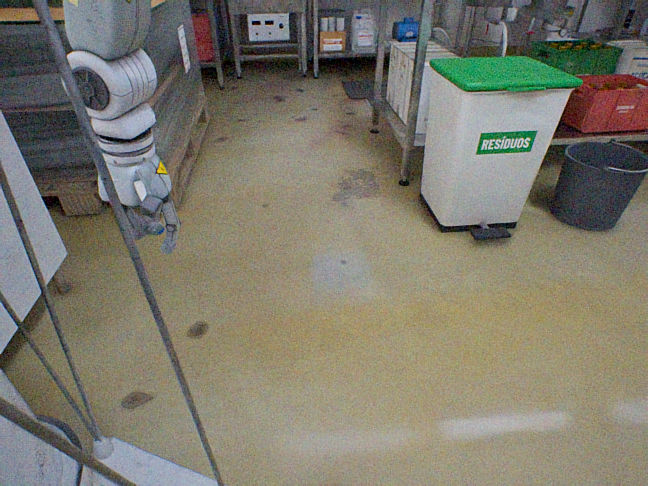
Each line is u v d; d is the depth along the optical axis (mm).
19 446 325
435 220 1686
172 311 1287
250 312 1282
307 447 934
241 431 965
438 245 1564
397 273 1431
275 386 1064
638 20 4241
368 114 2805
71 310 1294
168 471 765
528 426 971
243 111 2873
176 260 1499
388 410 1007
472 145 1394
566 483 868
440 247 1554
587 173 1529
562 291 1351
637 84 2202
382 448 931
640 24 4266
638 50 2109
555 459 909
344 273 1433
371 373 1095
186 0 3737
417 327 1227
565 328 1220
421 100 1868
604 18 4195
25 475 330
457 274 1425
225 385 1068
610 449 926
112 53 381
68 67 232
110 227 1680
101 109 409
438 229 1653
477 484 867
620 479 874
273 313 1277
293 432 963
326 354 1147
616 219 1617
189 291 1362
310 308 1294
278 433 961
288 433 961
